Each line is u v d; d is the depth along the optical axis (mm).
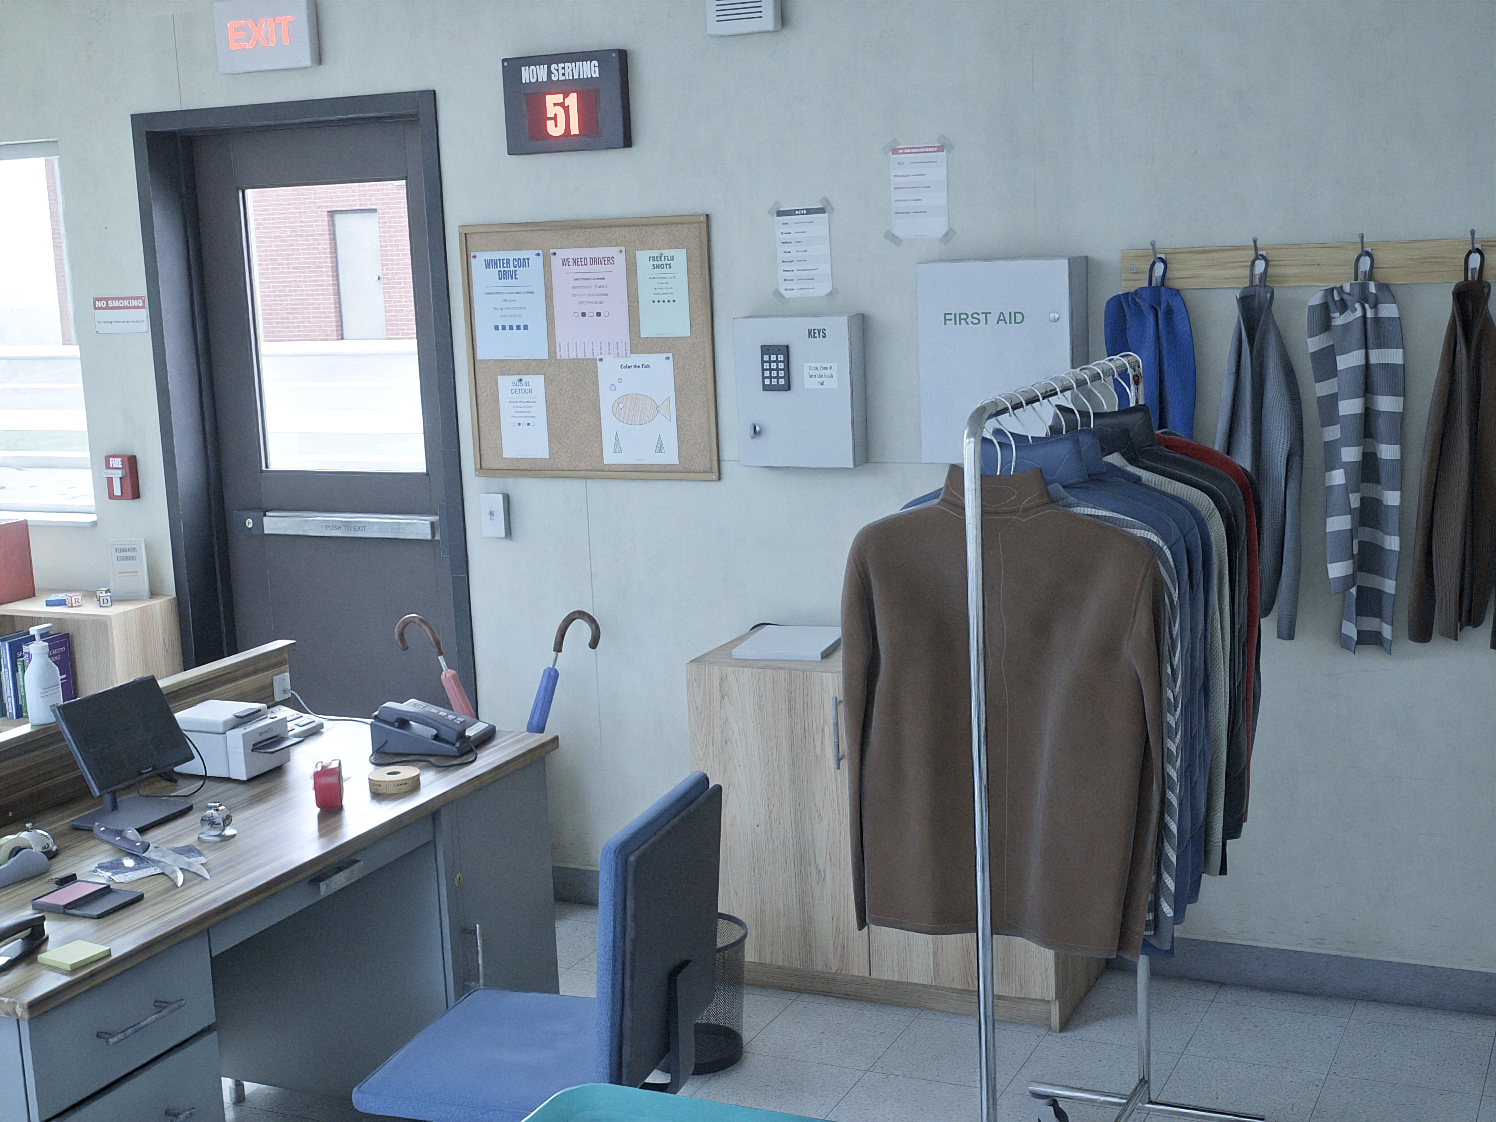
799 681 4516
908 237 4666
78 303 5779
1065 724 2864
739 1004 4413
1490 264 4118
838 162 4708
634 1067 3096
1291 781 4504
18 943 3069
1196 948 4666
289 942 4069
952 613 2947
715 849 3371
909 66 4593
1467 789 4341
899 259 4686
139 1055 3104
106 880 3377
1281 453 4235
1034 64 4469
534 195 5073
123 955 3029
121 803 3788
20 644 5897
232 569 5923
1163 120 4369
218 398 5833
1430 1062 4182
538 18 4980
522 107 4993
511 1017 3483
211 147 5686
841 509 4861
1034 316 4416
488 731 4188
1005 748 2965
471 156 5132
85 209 5707
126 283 5690
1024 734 2948
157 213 5607
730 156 4824
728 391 4936
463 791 3873
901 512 2935
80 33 5604
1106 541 2806
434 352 5485
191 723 3970
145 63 5526
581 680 5268
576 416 5122
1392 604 4272
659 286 4955
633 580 5146
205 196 5726
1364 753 4423
